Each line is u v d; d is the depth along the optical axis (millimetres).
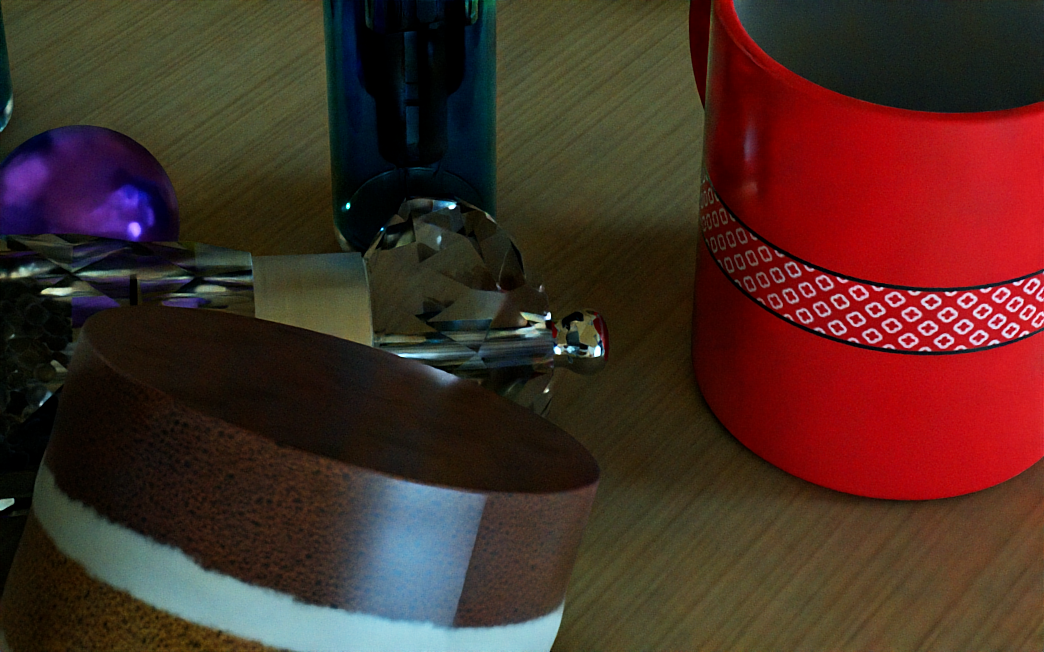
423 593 343
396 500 340
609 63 602
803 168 439
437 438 369
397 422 371
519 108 587
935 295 444
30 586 362
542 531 356
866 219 438
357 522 339
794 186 443
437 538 343
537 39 612
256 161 570
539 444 385
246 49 609
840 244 443
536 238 545
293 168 568
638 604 454
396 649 343
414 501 341
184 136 579
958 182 429
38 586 360
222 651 340
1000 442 469
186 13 624
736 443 490
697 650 444
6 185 503
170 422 345
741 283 467
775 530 469
